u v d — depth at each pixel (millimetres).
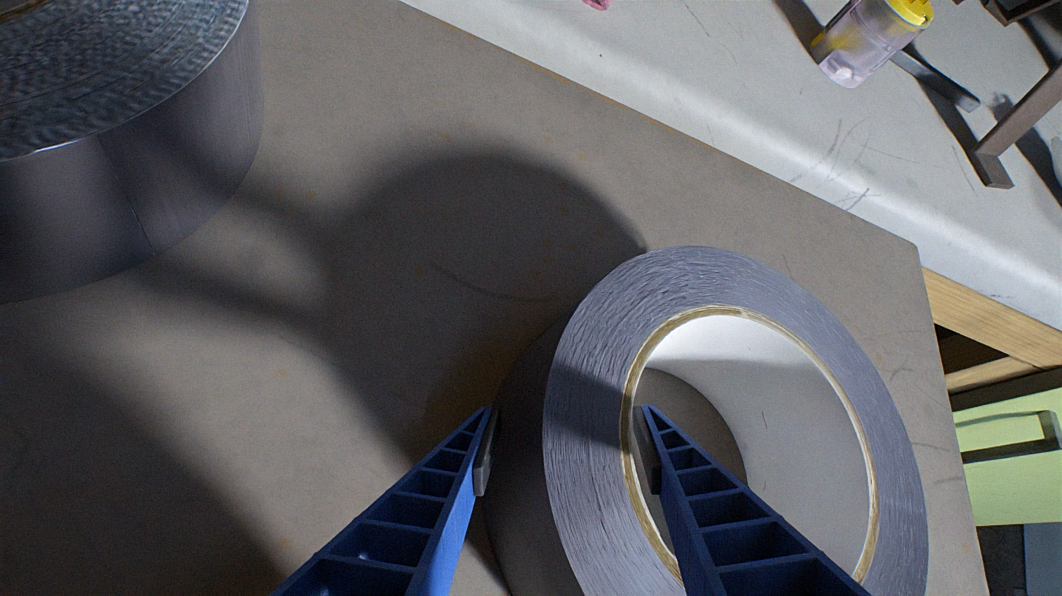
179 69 115
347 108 188
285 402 144
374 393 154
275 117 175
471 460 109
